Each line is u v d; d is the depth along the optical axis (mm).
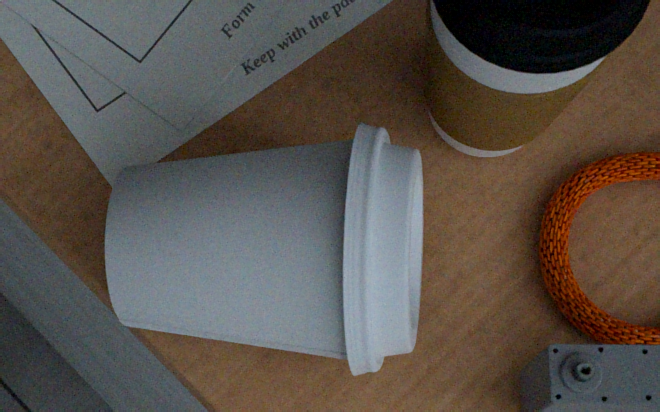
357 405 436
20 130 462
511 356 440
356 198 368
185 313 398
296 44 470
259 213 380
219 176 392
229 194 386
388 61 468
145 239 391
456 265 448
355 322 374
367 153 377
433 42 392
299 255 375
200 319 398
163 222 390
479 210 453
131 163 458
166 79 466
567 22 352
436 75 408
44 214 454
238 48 469
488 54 364
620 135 460
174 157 459
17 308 1182
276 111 464
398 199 373
